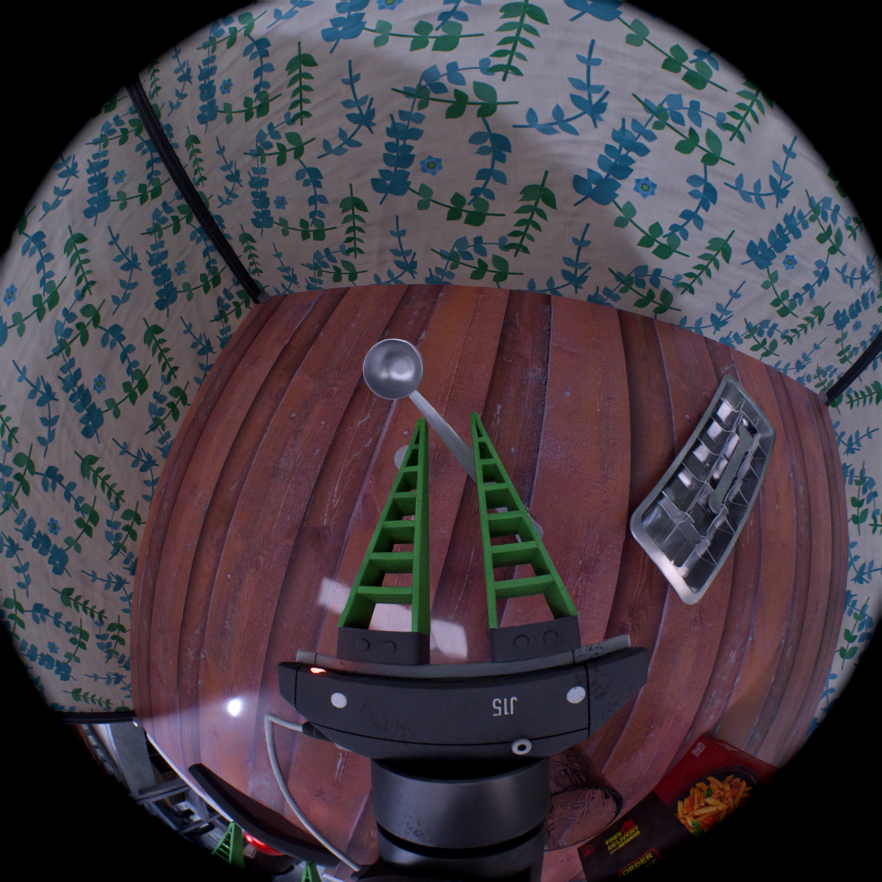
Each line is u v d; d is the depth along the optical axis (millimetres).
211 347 433
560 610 88
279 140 193
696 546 183
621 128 123
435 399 323
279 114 153
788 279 133
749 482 199
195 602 255
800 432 204
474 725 55
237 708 187
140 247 207
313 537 277
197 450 361
